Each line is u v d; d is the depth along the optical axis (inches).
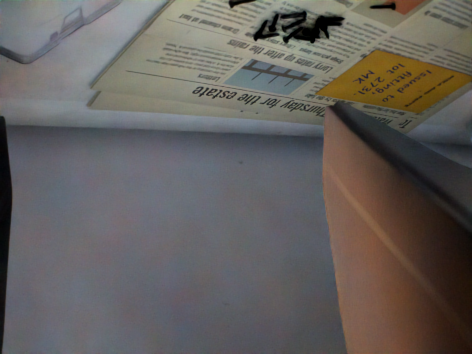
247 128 37.74
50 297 28.94
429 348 2.38
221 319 32.77
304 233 37.54
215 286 33.36
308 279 36.40
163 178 34.37
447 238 2.21
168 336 31.02
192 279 32.87
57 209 30.78
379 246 2.86
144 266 31.86
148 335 30.54
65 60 27.49
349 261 3.28
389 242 2.74
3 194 3.44
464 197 2.28
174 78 30.58
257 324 33.67
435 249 2.31
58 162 31.75
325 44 30.59
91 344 29.02
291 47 30.21
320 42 30.32
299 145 40.03
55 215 30.61
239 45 29.10
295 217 37.67
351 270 3.25
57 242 30.14
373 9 28.66
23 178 30.52
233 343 32.56
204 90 32.25
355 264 3.19
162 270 32.26
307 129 39.71
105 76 29.05
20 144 31.11
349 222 3.25
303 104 36.07
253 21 27.60
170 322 31.36
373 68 33.93
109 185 32.66
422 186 2.44
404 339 2.62
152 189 33.79
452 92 38.83
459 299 2.14
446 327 2.24
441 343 2.28
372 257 2.95
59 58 27.25
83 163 32.41
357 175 3.10
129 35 26.97
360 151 3.04
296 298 35.50
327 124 3.62
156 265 32.20
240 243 35.13
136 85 30.36
